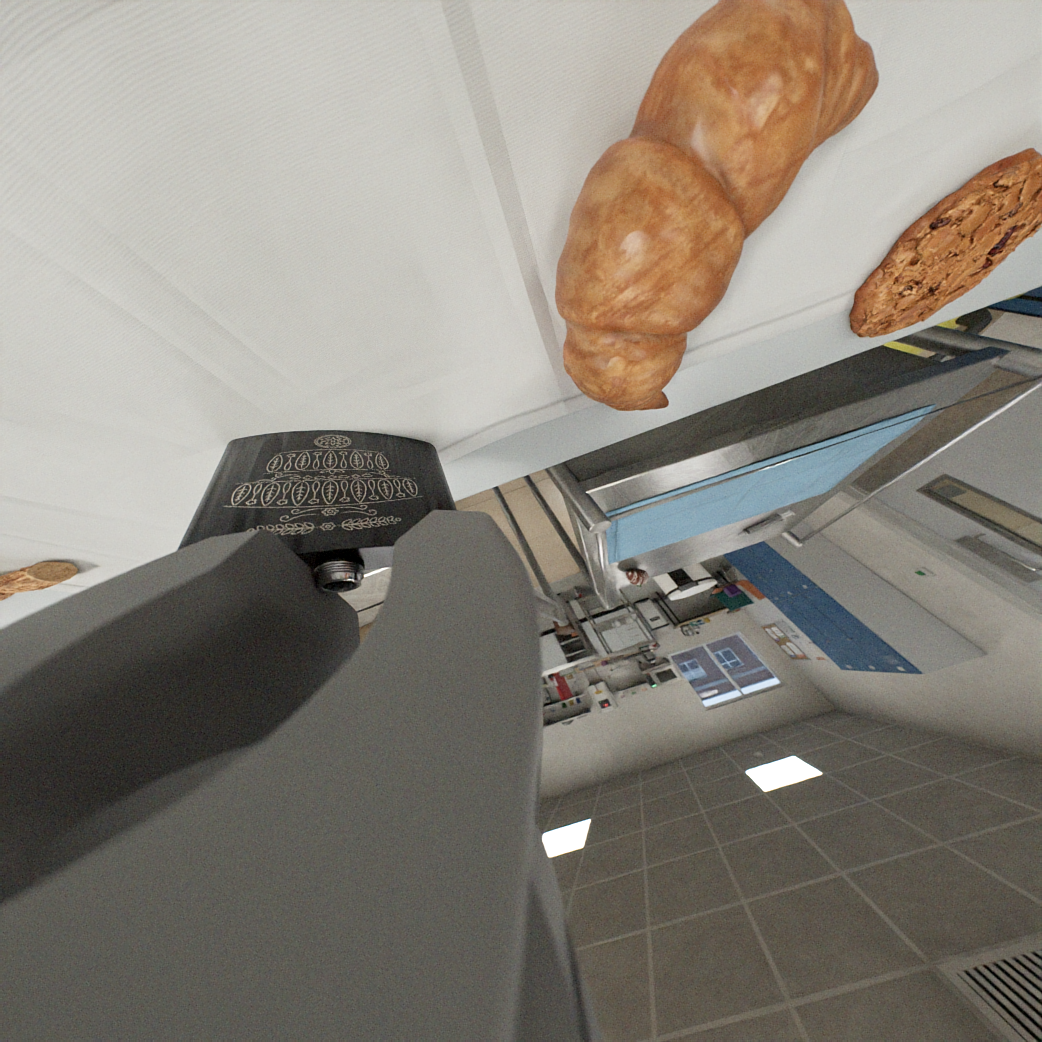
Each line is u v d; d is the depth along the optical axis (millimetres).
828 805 2291
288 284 99
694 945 1579
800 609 2812
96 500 144
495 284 116
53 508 142
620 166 78
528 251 110
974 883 1433
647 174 77
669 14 77
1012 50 101
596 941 1793
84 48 61
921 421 345
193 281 93
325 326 112
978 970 1141
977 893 1388
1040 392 1300
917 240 141
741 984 1340
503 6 70
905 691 2811
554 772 4469
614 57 80
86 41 61
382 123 79
